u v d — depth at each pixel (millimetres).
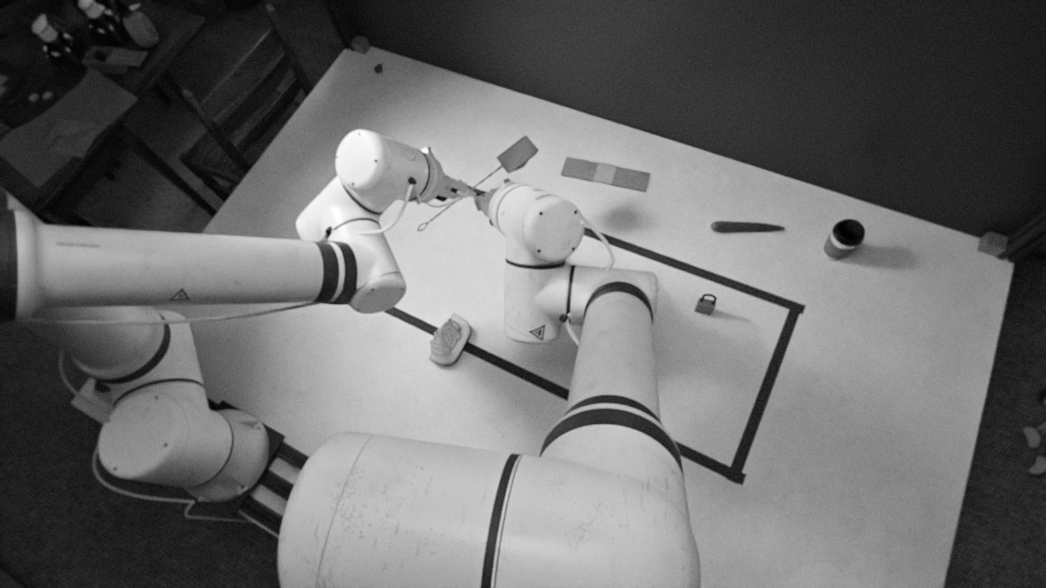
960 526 1727
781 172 1429
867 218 1362
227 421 1182
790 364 1245
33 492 2108
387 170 918
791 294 1308
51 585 1964
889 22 990
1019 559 1675
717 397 1235
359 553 369
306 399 1340
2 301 599
